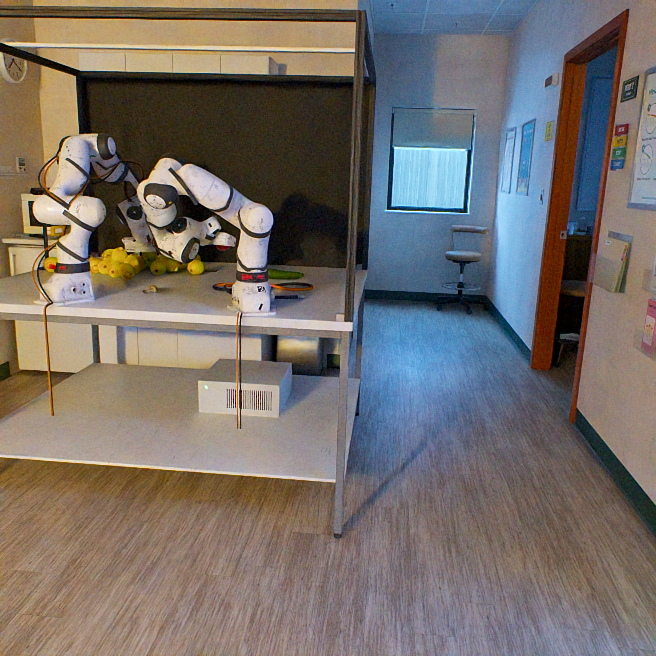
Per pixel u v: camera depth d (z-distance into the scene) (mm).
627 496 2715
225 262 3461
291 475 2334
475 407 3744
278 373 3027
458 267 6883
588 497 2707
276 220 3382
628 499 2694
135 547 2234
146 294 2489
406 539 2343
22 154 4028
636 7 2944
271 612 1926
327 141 3259
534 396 3974
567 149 4188
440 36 6359
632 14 2990
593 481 2855
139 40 4041
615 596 2057
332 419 2889
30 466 2812
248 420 2843
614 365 2975
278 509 2522
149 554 2196
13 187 3952
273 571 2126
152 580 2057
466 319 6140
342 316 2126
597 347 3225
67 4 4032
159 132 3327
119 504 2518
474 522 2476
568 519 2523
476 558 2239
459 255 6347
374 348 4972
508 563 2216
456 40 6354
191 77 3211
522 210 5251
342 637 1831
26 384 3872
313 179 3310
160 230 2442
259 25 3950
